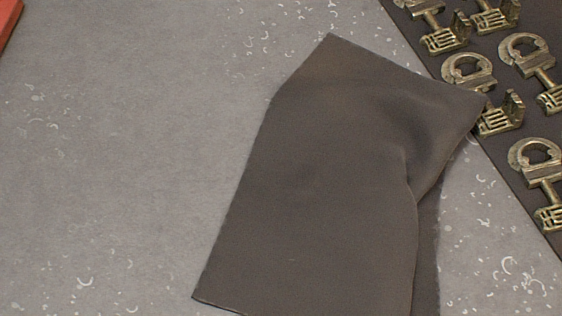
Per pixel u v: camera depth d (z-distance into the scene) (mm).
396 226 672
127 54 777
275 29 791
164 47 781
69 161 726
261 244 689
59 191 712
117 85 762
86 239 692
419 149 722
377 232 670
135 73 768
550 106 743
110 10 800
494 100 752
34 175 719
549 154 716
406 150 727
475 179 719
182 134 738
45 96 756
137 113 748
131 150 731
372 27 792
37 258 685
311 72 766
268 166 722
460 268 682
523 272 681
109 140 735
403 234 671
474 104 730
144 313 664
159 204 707
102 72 768
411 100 725
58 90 759
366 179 699
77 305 667
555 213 695
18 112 748
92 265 682
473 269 682
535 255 687
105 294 671
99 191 713
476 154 730
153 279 677
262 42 784
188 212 704
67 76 766
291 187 711
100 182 717
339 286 660
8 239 692
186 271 680
